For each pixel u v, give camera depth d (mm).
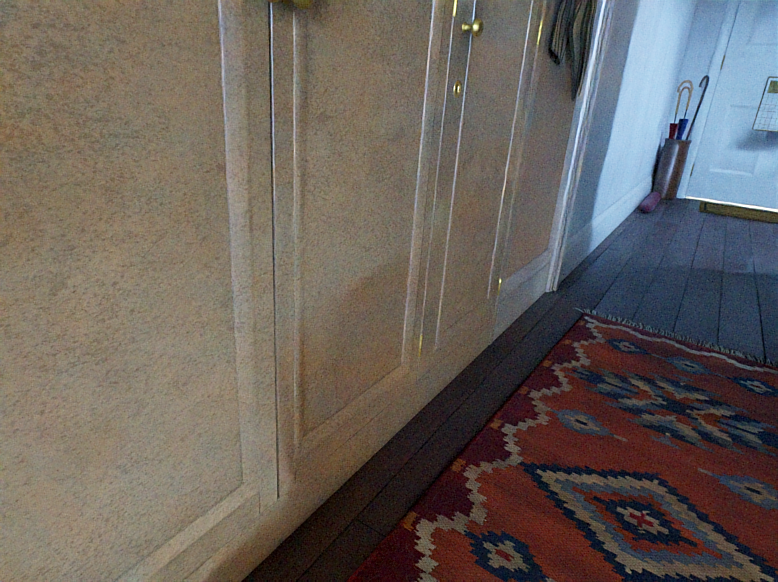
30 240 399
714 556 846
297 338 703
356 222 770
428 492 933
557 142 1650
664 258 2486
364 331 874
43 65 376
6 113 365
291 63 569
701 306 1918
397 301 949
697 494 979
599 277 2152
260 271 612
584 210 2202
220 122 520
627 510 928
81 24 391
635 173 3290
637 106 2681
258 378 659
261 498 732
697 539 877
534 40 1175
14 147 374
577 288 2009
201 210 528
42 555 476
